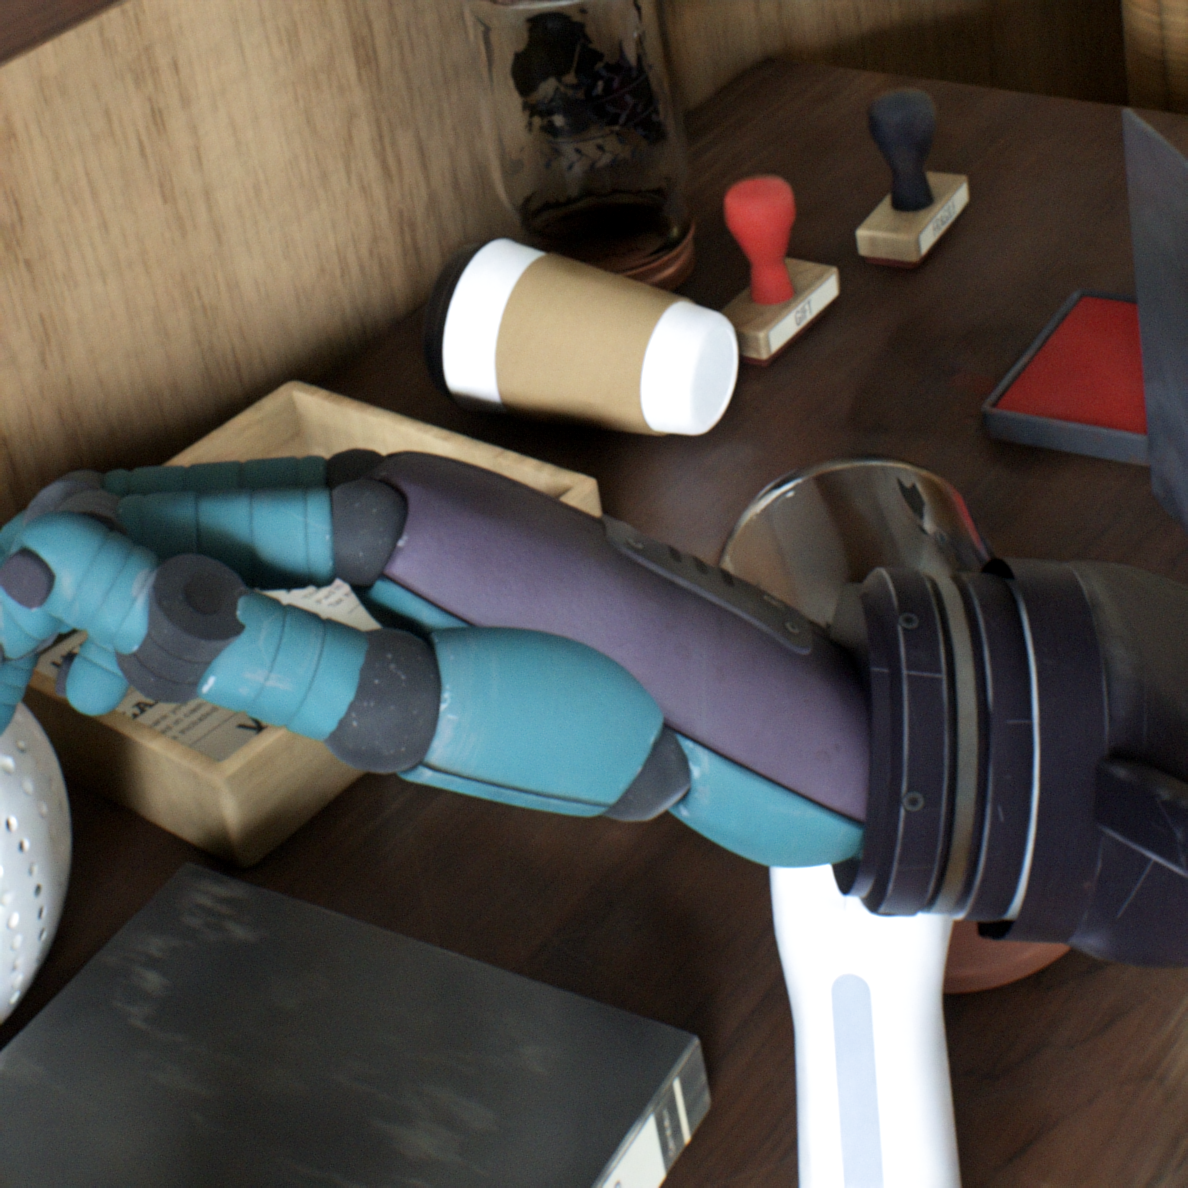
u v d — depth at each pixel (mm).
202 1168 572
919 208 968
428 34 991
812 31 1216
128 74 868
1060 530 783
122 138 869
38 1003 664
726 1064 603
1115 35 1483
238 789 690
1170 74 1174
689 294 971
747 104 1130
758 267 916
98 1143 585
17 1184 578
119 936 651
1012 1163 561
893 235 954
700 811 401
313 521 395
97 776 738
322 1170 566
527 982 609
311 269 955
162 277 893
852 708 408
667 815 690
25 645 395
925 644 409
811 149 1074
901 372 889
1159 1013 594
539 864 681
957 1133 571
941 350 898
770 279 916
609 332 853
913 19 1292
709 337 853
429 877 684
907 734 401
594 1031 591
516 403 875
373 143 973
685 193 1056
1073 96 1450
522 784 387
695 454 862
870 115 957
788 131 1096
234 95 910
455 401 890
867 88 1124
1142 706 401
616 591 400
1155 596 440
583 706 388
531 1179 553
